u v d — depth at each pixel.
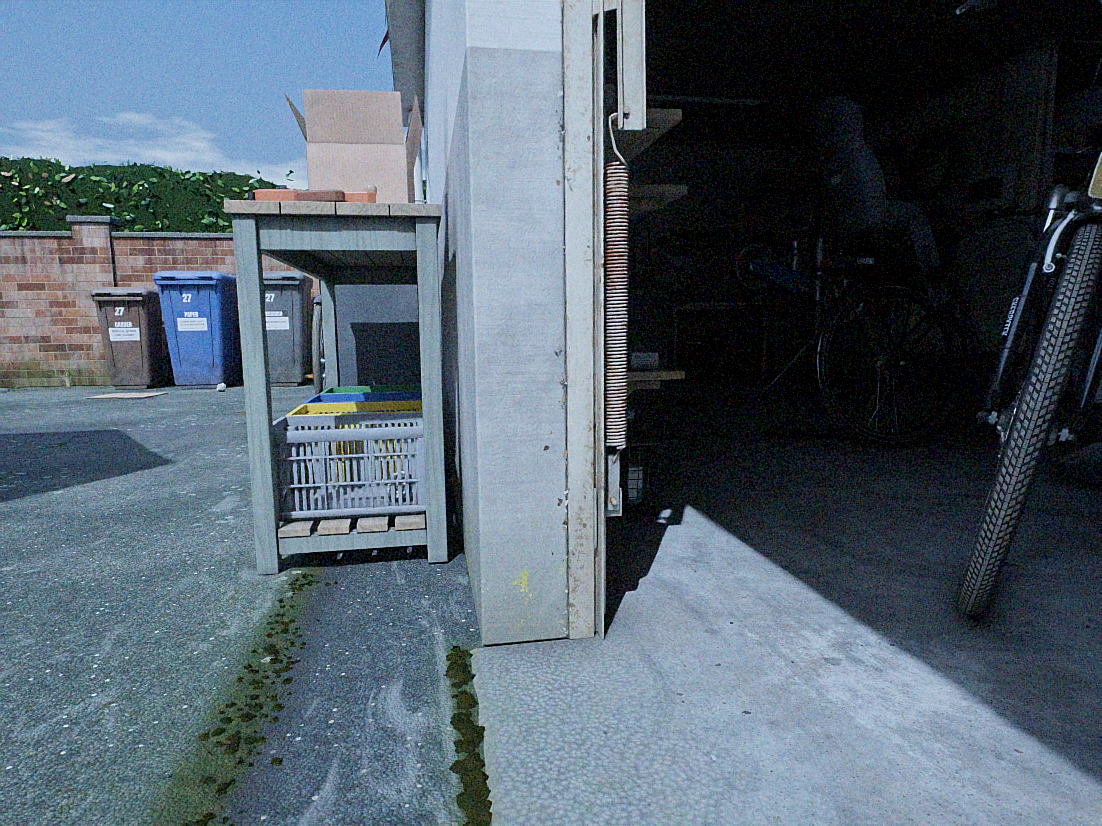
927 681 1.045
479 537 1.153
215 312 6.124
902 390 5.365
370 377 2.958
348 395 2.409
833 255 2.882
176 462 2.832
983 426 3.518
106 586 1.475
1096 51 4.531
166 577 1.523
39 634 1.245
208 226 7.238
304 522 1.578
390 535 1.573
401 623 1.277
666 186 1.705
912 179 5.473
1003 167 4.621
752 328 6.335
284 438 1.548
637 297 2.051
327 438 1.564
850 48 4.431
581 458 1.158
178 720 0.966
